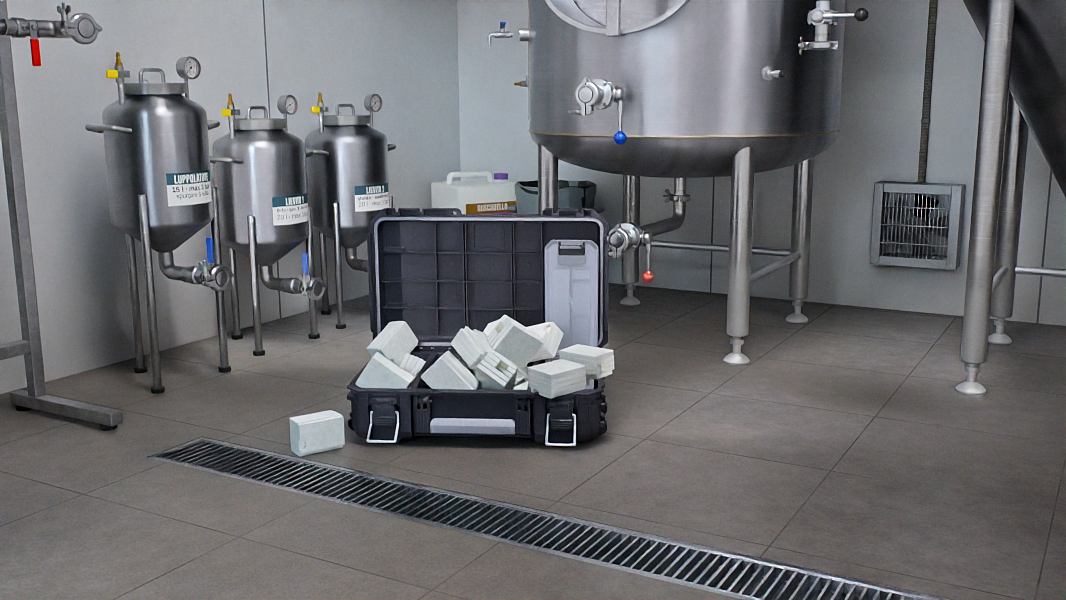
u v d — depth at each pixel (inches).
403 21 154.89
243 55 128.17
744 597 62.01
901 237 136.76
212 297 127.48
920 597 62.01
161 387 104.68
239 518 73.79
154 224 101.81
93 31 89.74
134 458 85.93
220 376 110.34
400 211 97.69
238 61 127.55
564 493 78.00
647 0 111.83
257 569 65.94
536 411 86.73
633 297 145.64
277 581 64.32
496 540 70.01
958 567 65.66
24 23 87.69
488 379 88.10
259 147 115.11
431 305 100.15
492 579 64.42
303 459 85.53
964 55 131.55
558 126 115.43
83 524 72.93
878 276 141.54
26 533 71.50
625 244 112.39
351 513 74.55
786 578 65.78
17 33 87.45
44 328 107.96
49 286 108.01
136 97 101.31
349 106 132.65
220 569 65.97
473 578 64.56
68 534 71.30
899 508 74.88
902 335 126.71
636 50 107.64
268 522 73.09
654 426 93.28
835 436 90.34
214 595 62.58
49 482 80.78
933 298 138.53
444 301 99.95
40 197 106.17
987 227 98.98
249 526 72.43
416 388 88.86
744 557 67.27
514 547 68.89
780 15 107.19
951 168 134.62
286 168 117.03
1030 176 130.28
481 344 91.27
